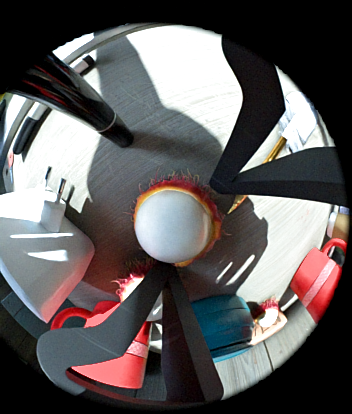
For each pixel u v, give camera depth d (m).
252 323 0.056
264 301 0.091
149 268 0.078
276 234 0.070
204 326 0.067
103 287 0.107
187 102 0.053
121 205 0.078
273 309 0.073
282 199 0.061
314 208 0.052
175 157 0.066
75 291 0.121
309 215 0.056
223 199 0.069
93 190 0.077
